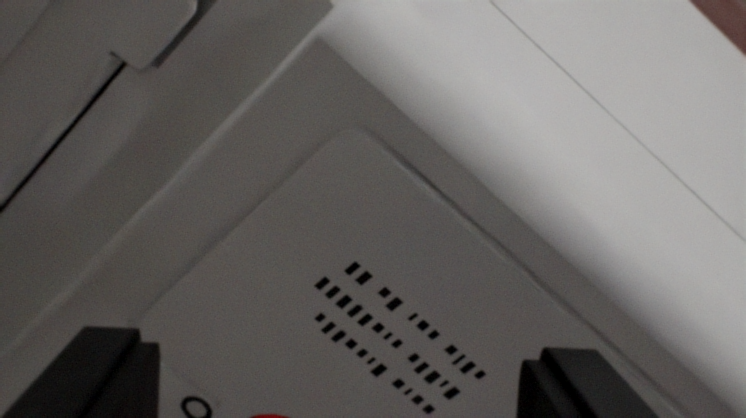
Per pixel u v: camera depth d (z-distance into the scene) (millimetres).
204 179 143
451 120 132
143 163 150
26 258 163
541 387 108
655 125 160
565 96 146
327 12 132
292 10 133
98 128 148
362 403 156
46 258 163
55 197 156
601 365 111
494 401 150
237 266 149
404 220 139
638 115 158
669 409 144
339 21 129
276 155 139
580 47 158
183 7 132
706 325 139
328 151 137
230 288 151
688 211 150
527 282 140
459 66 133
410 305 146
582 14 166
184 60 140
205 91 142
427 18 134
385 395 154
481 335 145
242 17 135
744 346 141
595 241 136
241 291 151
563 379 108
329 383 156
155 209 148
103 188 154
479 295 142
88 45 138
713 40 198
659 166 152
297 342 153
